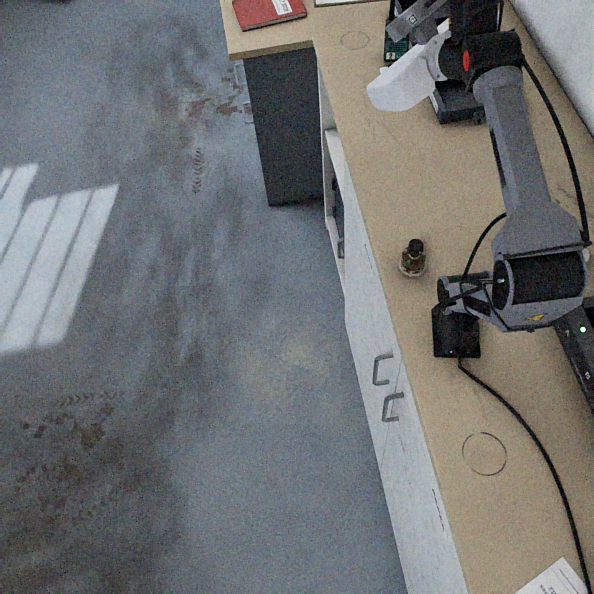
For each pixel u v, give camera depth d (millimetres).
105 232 2375
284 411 1912
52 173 2578
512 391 956
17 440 1940
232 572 1674
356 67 1409
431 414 948
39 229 2414
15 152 2669
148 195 2460
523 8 1436
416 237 1133
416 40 903
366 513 1726
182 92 2787
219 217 2365
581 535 837
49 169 2592
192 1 3175
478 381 964
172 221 2375
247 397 1949
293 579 1651
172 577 1681
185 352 2057
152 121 2699
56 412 1980
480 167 1211
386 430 1409
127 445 1898
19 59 3035
